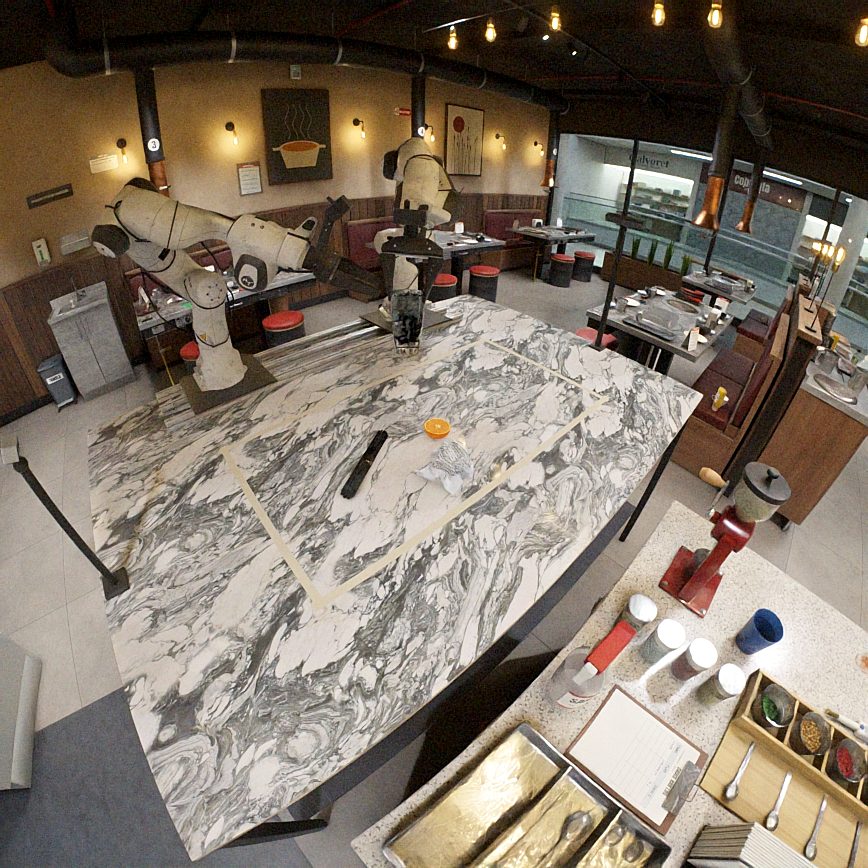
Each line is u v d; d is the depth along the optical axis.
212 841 0.337
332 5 1.943
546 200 6.244
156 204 0.648
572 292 5.184
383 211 4.408
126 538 0.745
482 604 0.676
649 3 1.461
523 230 5.111
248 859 0.776
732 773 0.385
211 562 0.721
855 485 2.095
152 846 0.734
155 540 0.750
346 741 0.482
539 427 1.101
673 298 2.906
